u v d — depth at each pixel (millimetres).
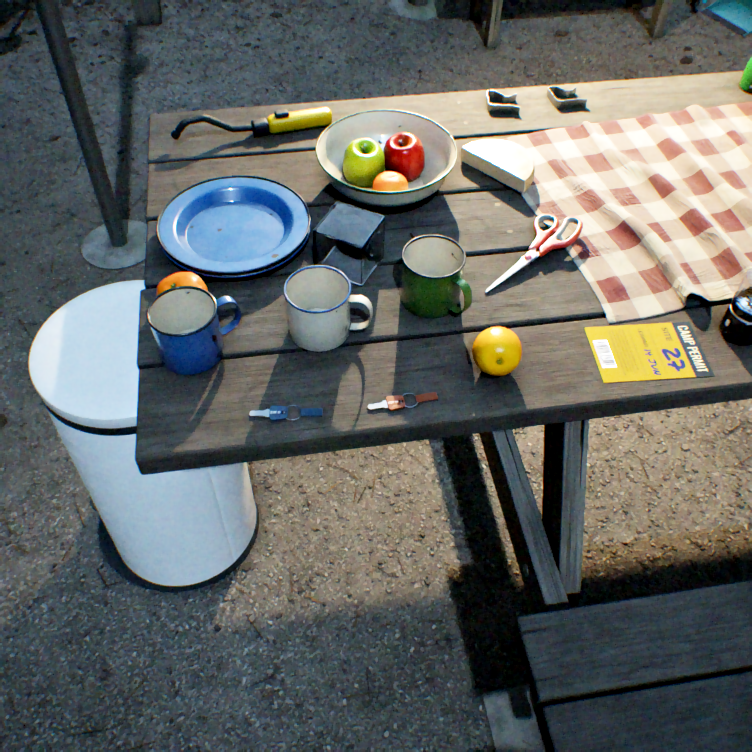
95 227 2368
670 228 1242
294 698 1493
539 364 1055
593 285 1154
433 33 3181
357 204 1269
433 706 1488
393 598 1626
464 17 3271
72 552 1680
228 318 1100
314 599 1618
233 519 1556
